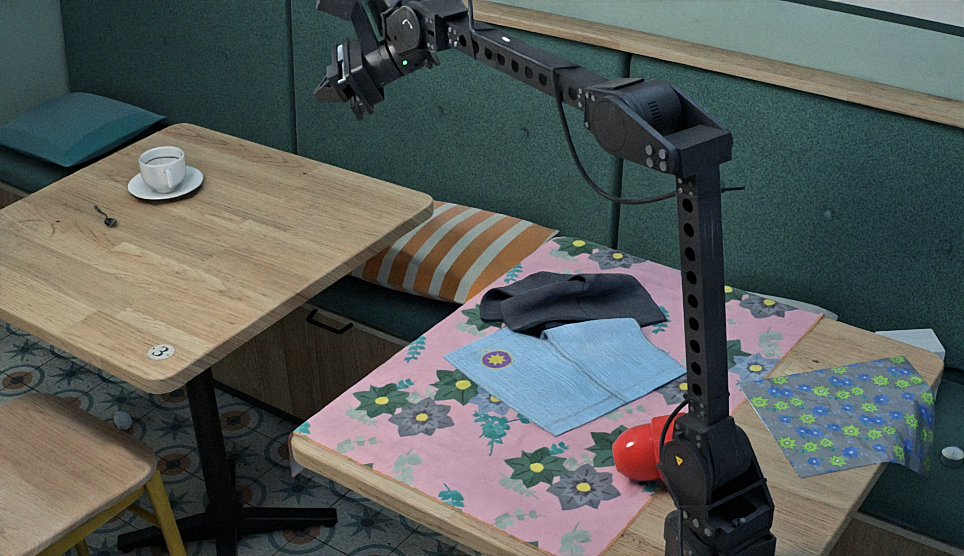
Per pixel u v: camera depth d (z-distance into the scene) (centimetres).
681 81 231.7
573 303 193.2
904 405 170.4
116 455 211.5
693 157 122.3
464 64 259.8
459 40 152.0
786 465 160.7
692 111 128.2
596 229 256.0
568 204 257.8
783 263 233.5
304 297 203.3
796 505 154.0
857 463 160.3
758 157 228.3
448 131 269.2
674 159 121.4
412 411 172.9
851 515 154.4
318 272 206.5
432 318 244.3
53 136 304.5
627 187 247.7
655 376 178.0
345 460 164.1
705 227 126.0
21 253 214.8
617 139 127.8
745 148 229.2
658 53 231.3
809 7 216.8
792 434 166.1
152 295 201.4
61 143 302.2
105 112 313.9
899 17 207.8
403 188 232.3
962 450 201.7
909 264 218.5
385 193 230.7
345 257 210.6
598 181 251.3
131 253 213.7
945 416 212.6
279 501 269.7
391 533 260.3
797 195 226.5
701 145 122.5
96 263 211.0
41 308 198.7
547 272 202.2
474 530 151.9
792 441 164.8
